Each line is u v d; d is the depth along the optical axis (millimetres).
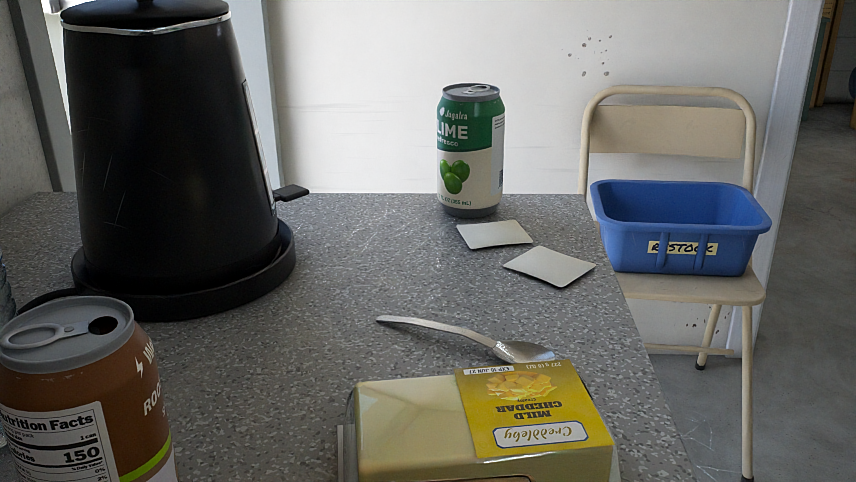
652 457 416
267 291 592
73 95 528
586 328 542
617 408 456
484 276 619
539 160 1903
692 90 1744
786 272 2583
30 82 802
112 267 557
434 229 708
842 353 2123
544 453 364
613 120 1803
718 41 1760
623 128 1810
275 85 1851
